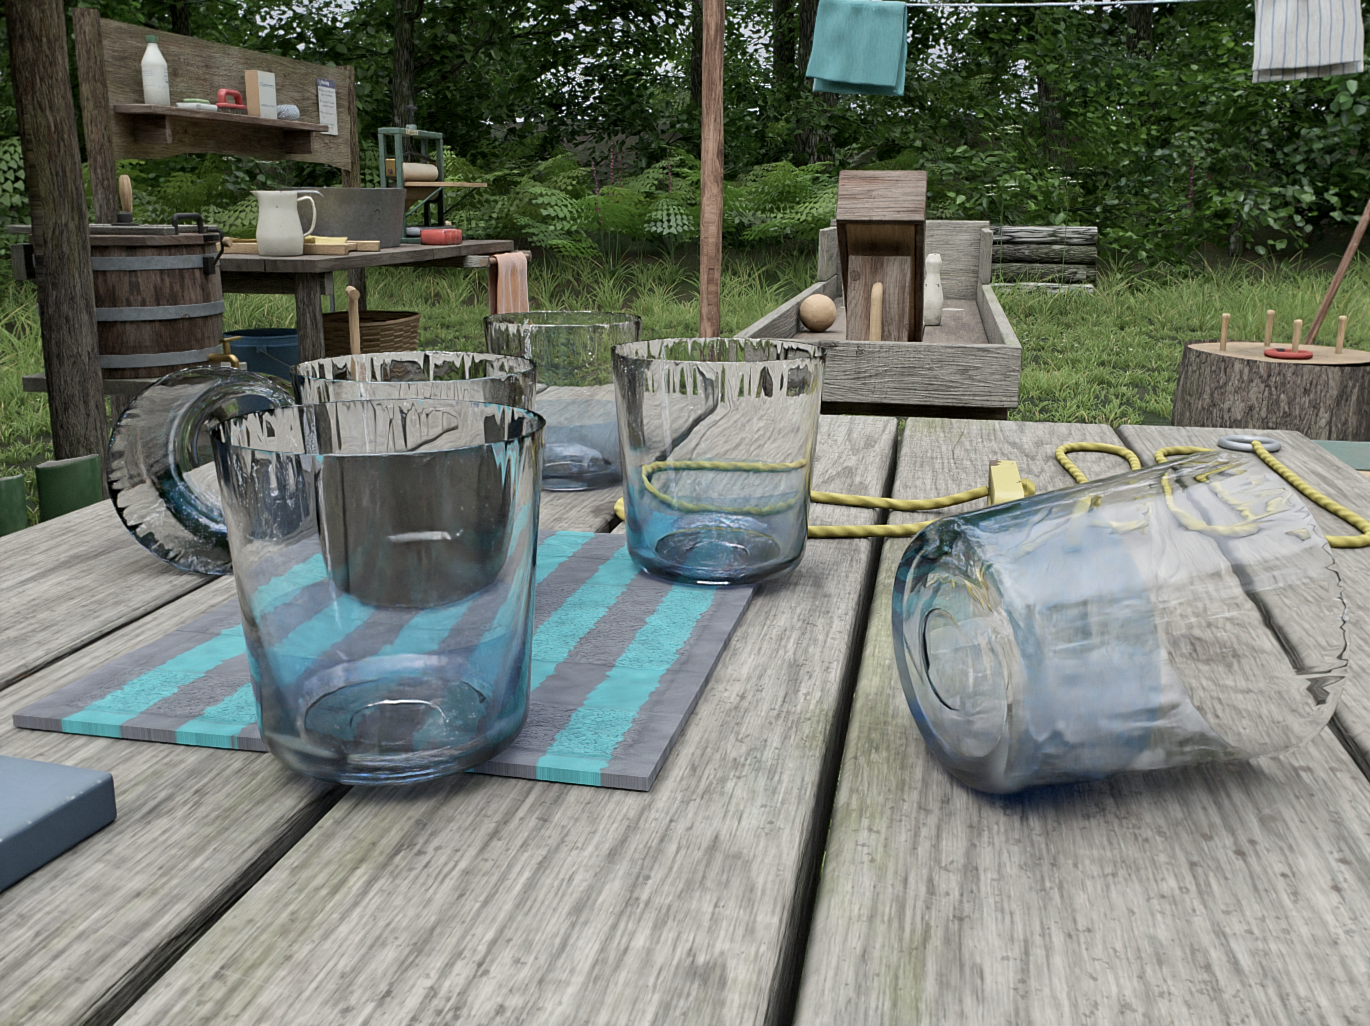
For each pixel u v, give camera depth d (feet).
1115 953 0.922
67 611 1.662
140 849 1.060
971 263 12.066
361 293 18.255
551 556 1.884
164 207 35.322
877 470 2.566
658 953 0.918
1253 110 36.211
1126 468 2.594
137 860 1.043
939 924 0.957
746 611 1.683
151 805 1.137
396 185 16.443
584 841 1.078
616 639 1.531
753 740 1.281
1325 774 1.212
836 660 1.505
